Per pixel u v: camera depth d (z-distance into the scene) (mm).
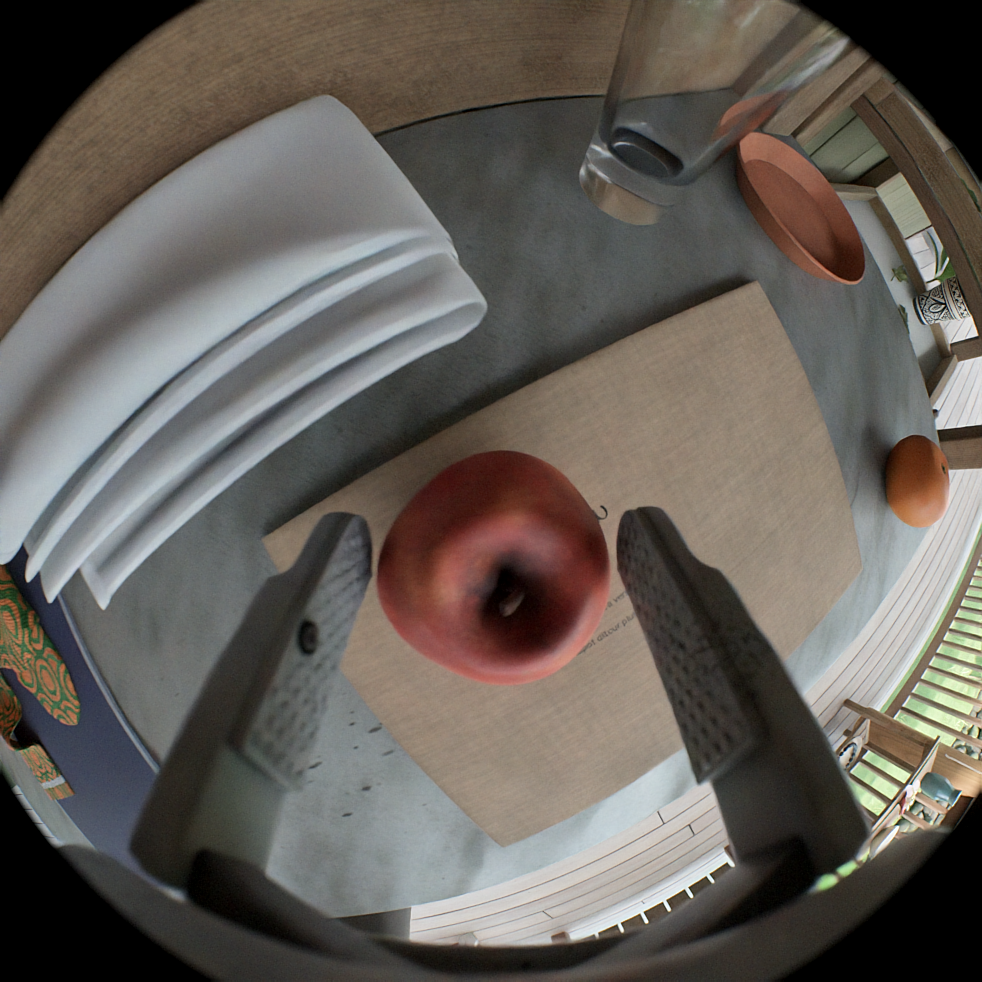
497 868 148
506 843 144
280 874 131
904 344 195
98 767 113
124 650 126
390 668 139
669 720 154
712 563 157
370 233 80
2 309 67
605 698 150
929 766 637
